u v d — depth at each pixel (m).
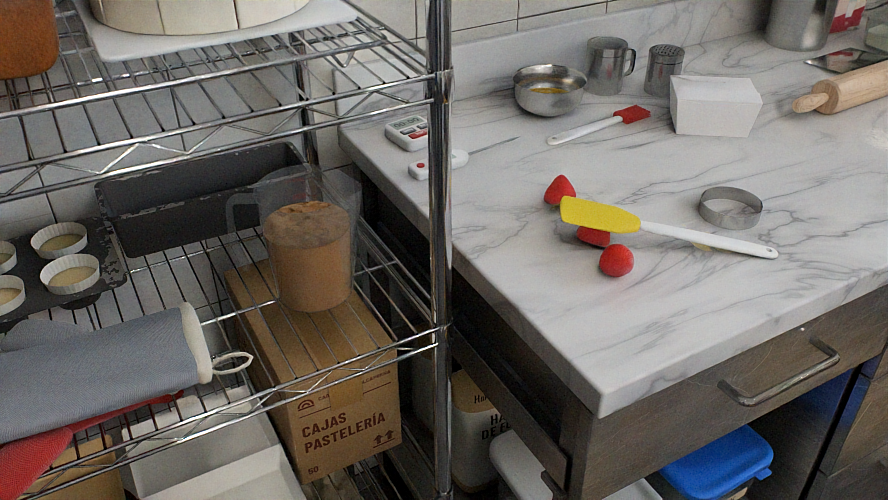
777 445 1.356
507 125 1.255
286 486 1.098
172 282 1.256
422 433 1.592
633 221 0.939
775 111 1.297
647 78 1.347
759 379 0.947
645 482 1.212
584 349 0.810
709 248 0.962
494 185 1.095
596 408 0.776
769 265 0.933
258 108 1.175
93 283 0.925
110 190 1.045
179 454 1.143
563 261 0.941
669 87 1.334
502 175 1.118
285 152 1.137
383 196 1.250
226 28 0.723
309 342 1.057
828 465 1.267
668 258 0.946
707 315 0.856
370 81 1.228
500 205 1.050
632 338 0.824
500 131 1.237
